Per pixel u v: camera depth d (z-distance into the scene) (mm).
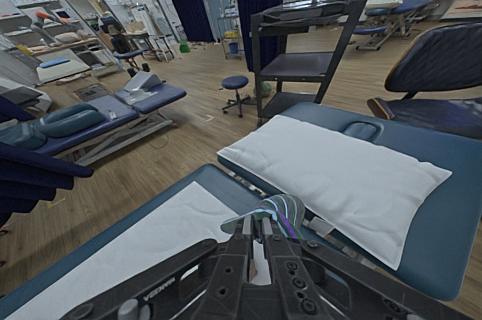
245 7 1242
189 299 64
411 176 305
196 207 415
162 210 424
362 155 342
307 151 372
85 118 1230
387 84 750
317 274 69
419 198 286
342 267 59
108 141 1517
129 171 1470
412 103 782
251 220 112
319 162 345
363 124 552
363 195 288
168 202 439
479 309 621
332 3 638
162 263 65
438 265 273
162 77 3392
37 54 3467
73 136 1234
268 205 148
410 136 480
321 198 308
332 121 583
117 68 4671
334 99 1823
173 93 1559
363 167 322
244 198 417
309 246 74
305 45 3528
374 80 1996
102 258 360
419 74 718
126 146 1763
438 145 442
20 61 4145
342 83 2061
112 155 1683
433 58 663
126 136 1912
